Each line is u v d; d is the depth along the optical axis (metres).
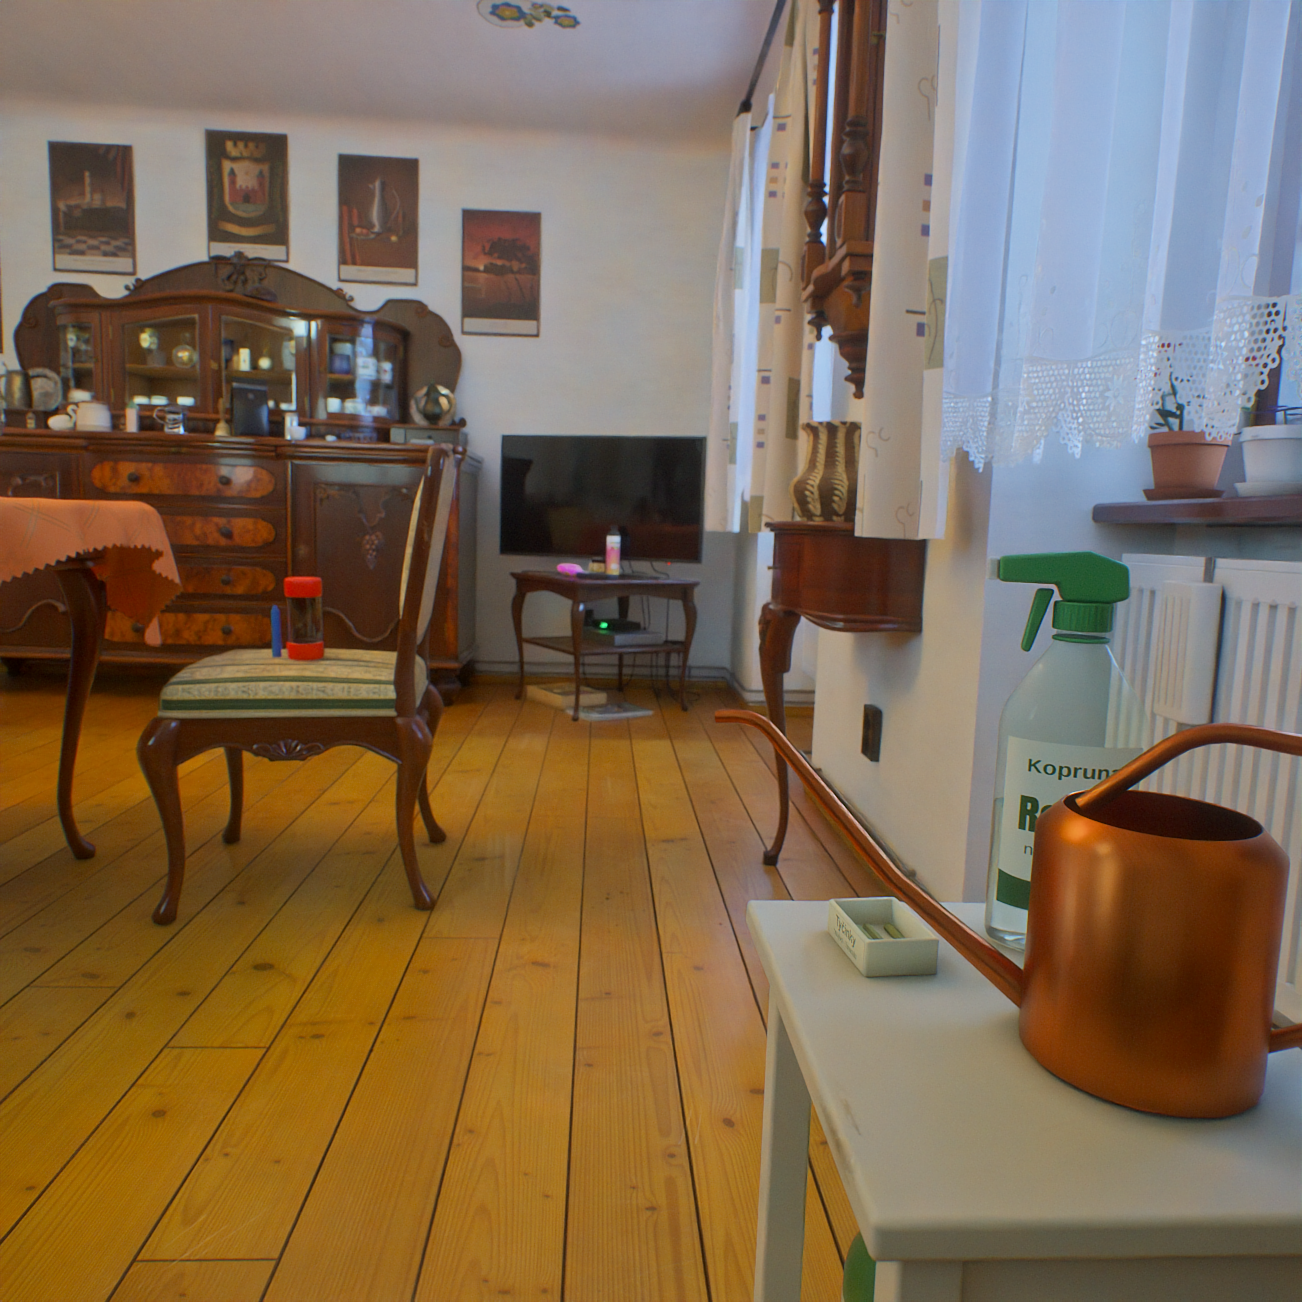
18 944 1.695
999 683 1.645
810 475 2.142
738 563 4.507
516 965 1.681
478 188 4.338
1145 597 1.487
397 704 1.850
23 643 3.848
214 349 3.987
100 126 4.215
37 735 3.253
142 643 3.819
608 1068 1.371
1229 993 0.427
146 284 4.276
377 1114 1.246
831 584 1.959
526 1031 1.463
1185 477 1.431
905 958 0.567
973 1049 0.490
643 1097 1.304
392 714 1.850
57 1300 0.936
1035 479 1.607
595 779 2.934
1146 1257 0.373
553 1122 1.242
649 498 4.004
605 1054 1.407
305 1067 1.347
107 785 2.691
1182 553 1.611
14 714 3.569
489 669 4.601
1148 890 0.428
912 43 1.512
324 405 4.051
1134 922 0.432
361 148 4.290
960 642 1.727
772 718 2.189
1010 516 1.612
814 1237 1.055
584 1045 1.429
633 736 3.560
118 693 4.048
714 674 4.666
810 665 3.804
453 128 4.241
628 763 3.149
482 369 4.433
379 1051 1.394
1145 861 0.430
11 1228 1.029
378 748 1.854
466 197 4.340
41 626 3.844
